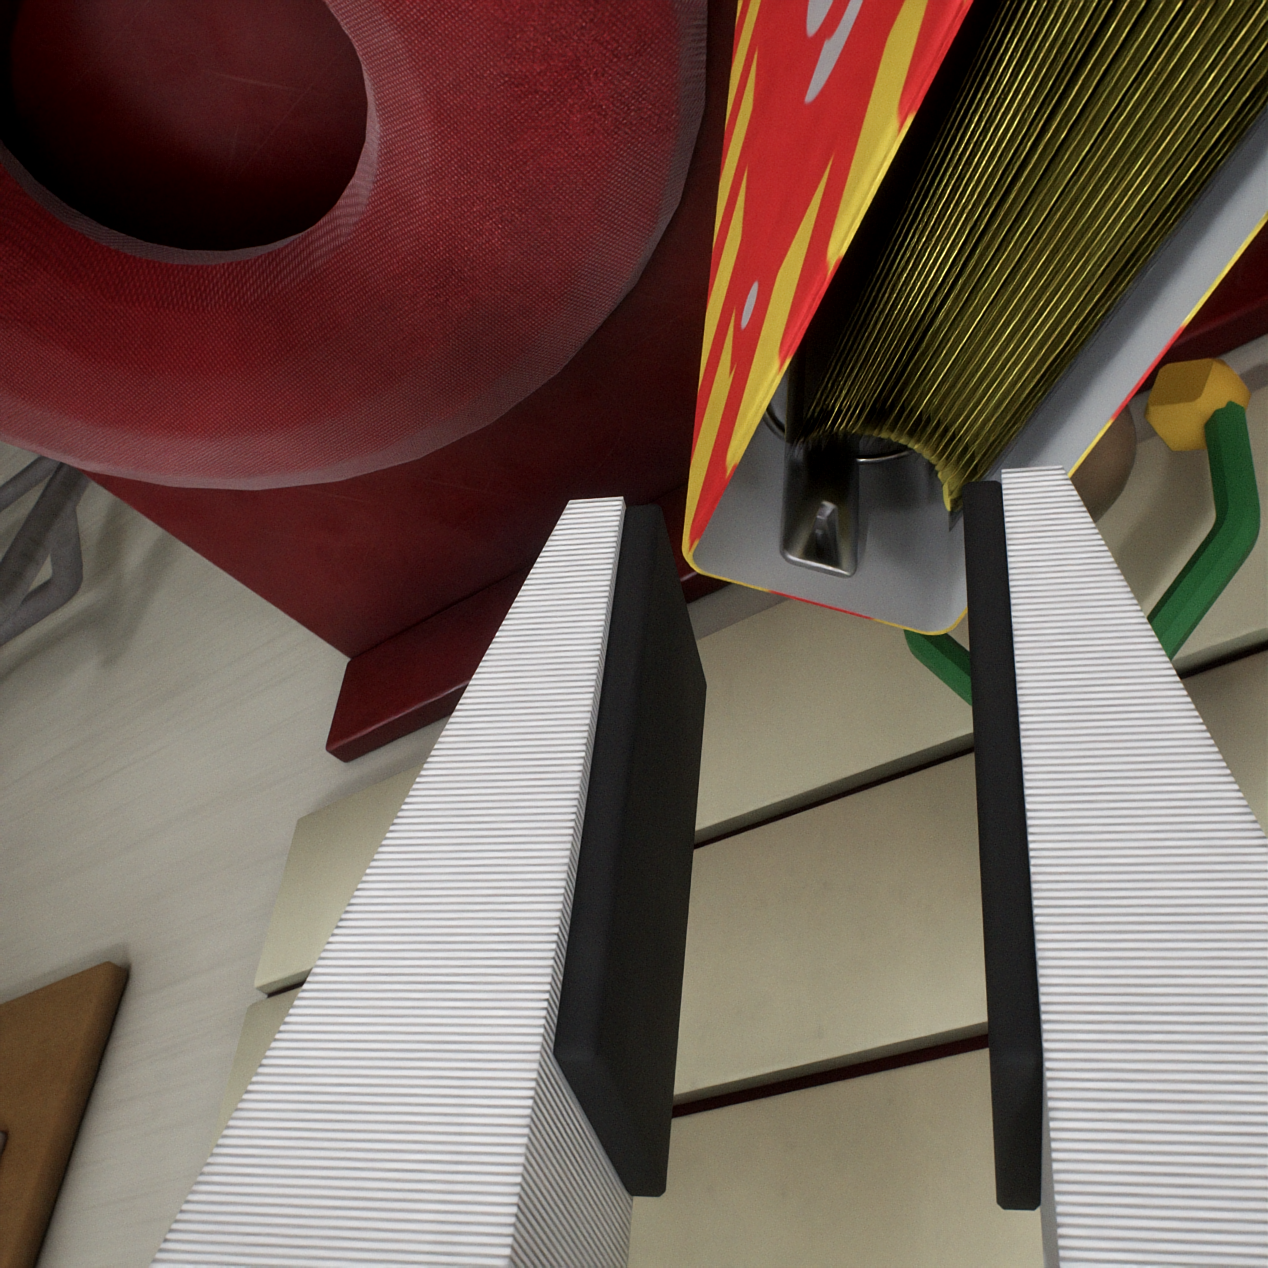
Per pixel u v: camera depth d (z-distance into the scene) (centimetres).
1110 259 22.8
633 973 7.2
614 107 48.5
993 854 6.6
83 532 134.0
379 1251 5.9
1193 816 6.4
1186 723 6.7
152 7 54.8
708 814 56.3
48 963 92.6
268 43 55.4
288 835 81.1
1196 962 6.0
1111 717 6.8
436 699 75.4
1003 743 7.0
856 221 21.9
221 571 107.4
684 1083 50.1
